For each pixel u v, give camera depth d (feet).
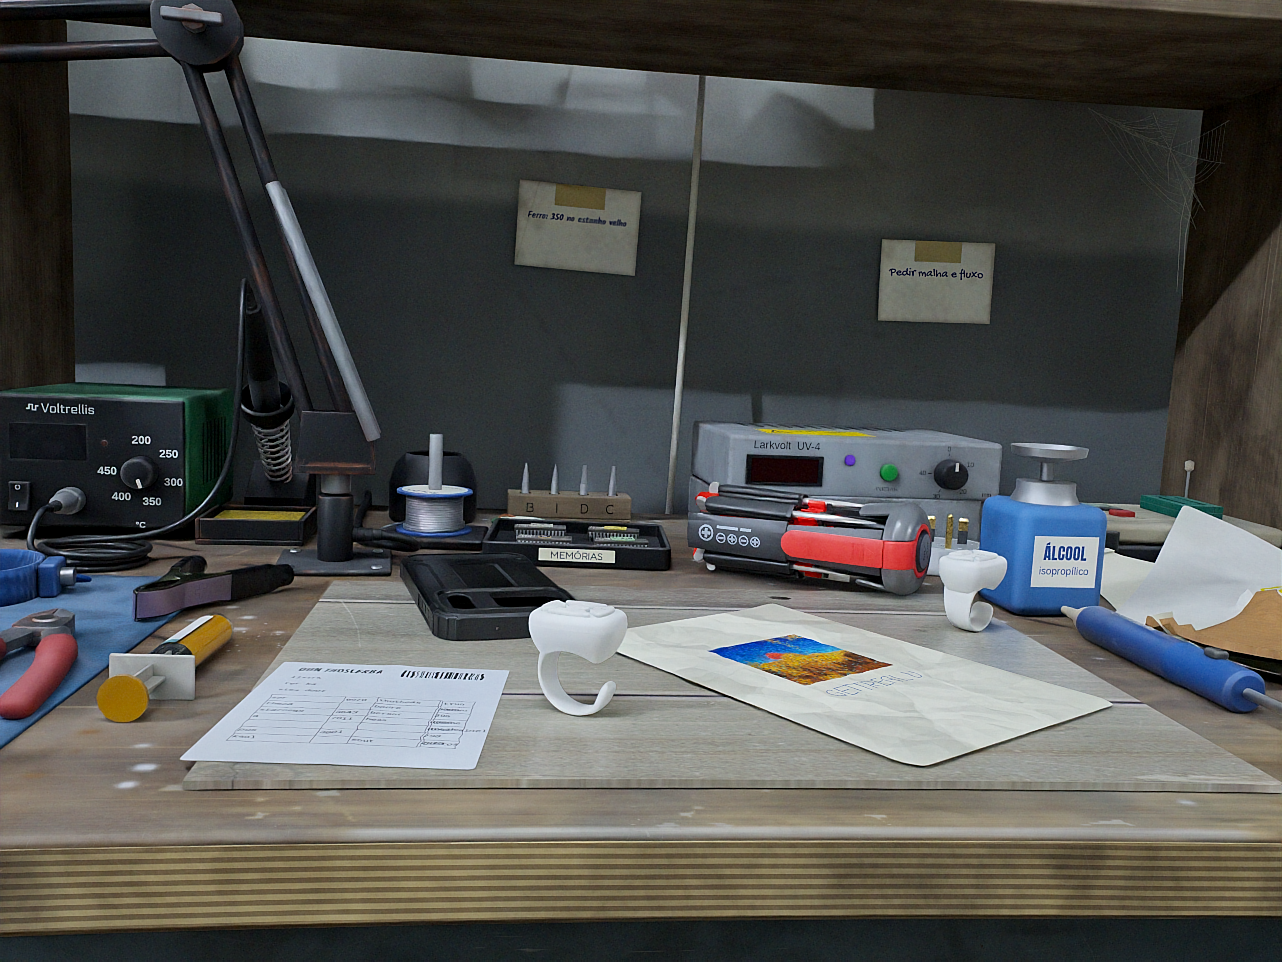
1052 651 1.850
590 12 2.569
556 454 3.385
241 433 3.271
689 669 1.614
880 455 2.675
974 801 1.232
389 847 1.081
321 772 1.194
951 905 1.157
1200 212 3.261
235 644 1.700
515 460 3.373
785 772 1.255
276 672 1.527
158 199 3.166
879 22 2.544
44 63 2.769
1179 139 3.484
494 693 1.478
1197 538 2.692
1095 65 2.834
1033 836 1.162
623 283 3.343
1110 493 3.606
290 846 1.070
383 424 3.314
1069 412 3.555
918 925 1.285
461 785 1.193
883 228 3.412
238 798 1.148
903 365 3.474
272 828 1.082
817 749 1.334
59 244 2.880
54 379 2.872
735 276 3.379
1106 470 3.594
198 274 3.203
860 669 1.670
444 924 1.103
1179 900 1.186
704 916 1.128
